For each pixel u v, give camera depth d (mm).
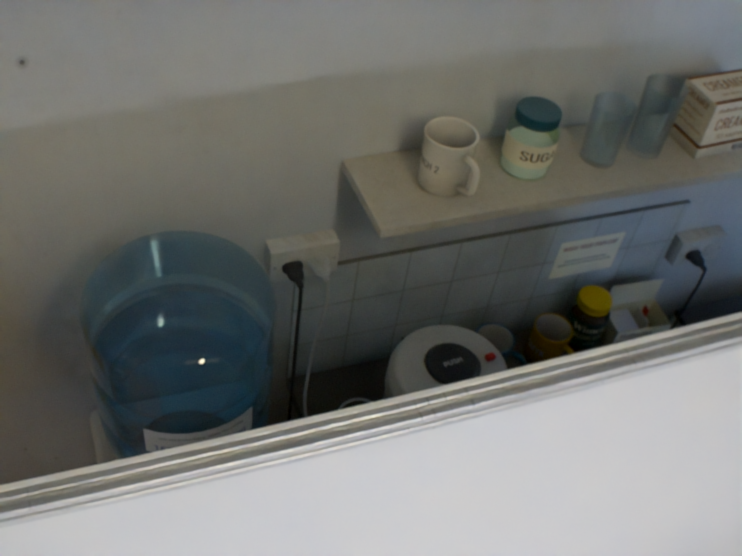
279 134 1251
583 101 1312
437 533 887
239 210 1352
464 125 1213
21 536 692
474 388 669
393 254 1492
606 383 685
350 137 1282
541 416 743
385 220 1217
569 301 1713
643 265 1672
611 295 1674
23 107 1126
